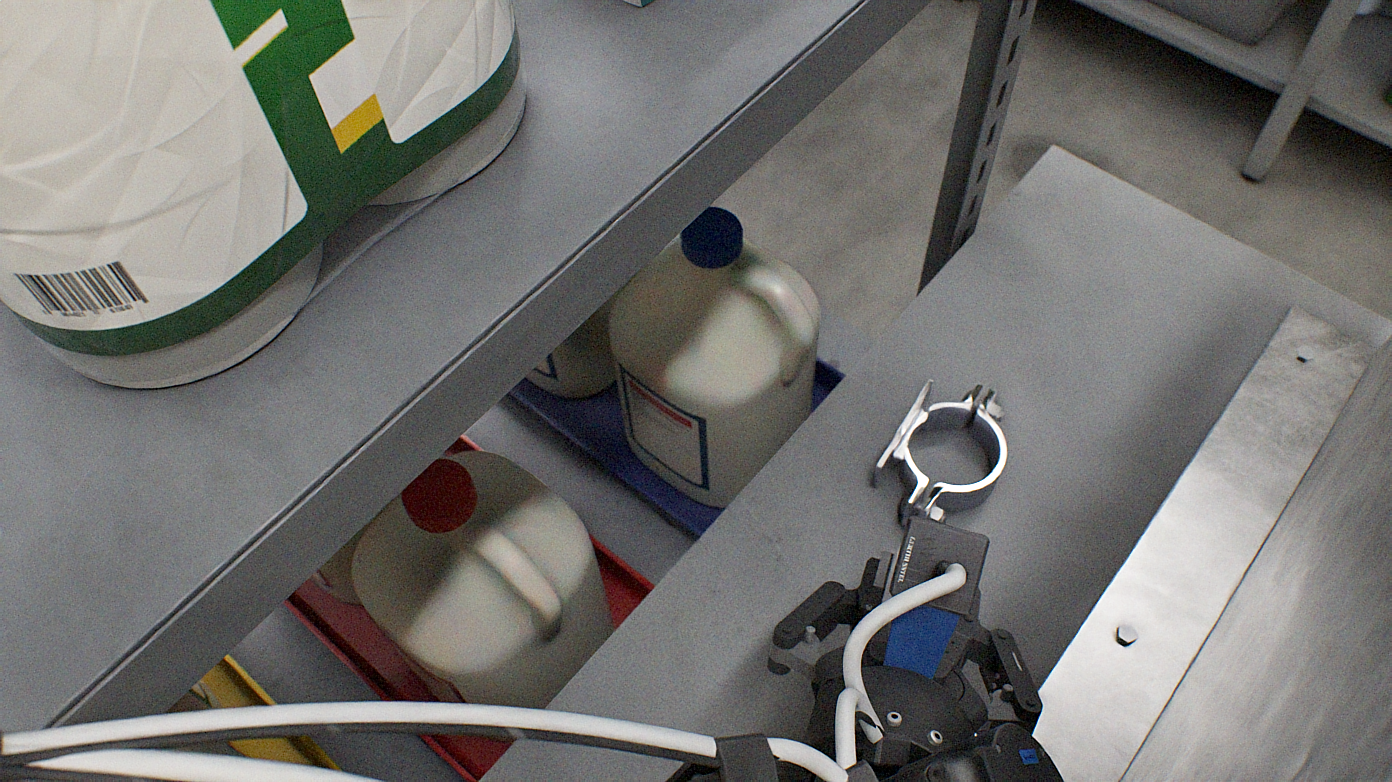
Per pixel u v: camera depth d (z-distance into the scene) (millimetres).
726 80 483
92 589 361
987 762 382
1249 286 822
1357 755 275
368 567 747
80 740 269
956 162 848
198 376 400
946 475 744
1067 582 699
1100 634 675
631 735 347
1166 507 720
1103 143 2134
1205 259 837
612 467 983
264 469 384
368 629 939
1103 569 703
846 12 507
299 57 351
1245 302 814
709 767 389
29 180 307
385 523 745
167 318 370
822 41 498
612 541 981
